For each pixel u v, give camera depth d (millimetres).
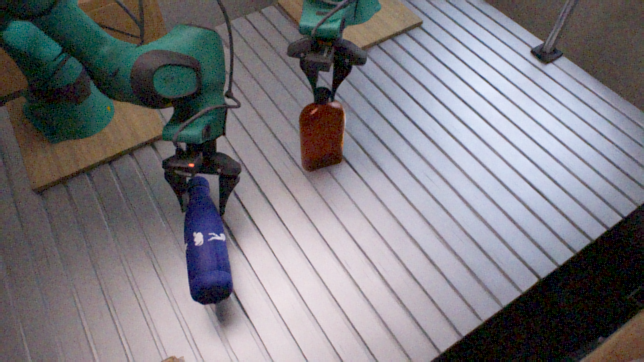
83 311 812
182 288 836
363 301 821
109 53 708
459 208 933
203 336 786
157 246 886
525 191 956
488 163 1000
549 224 910
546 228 906
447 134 1049
